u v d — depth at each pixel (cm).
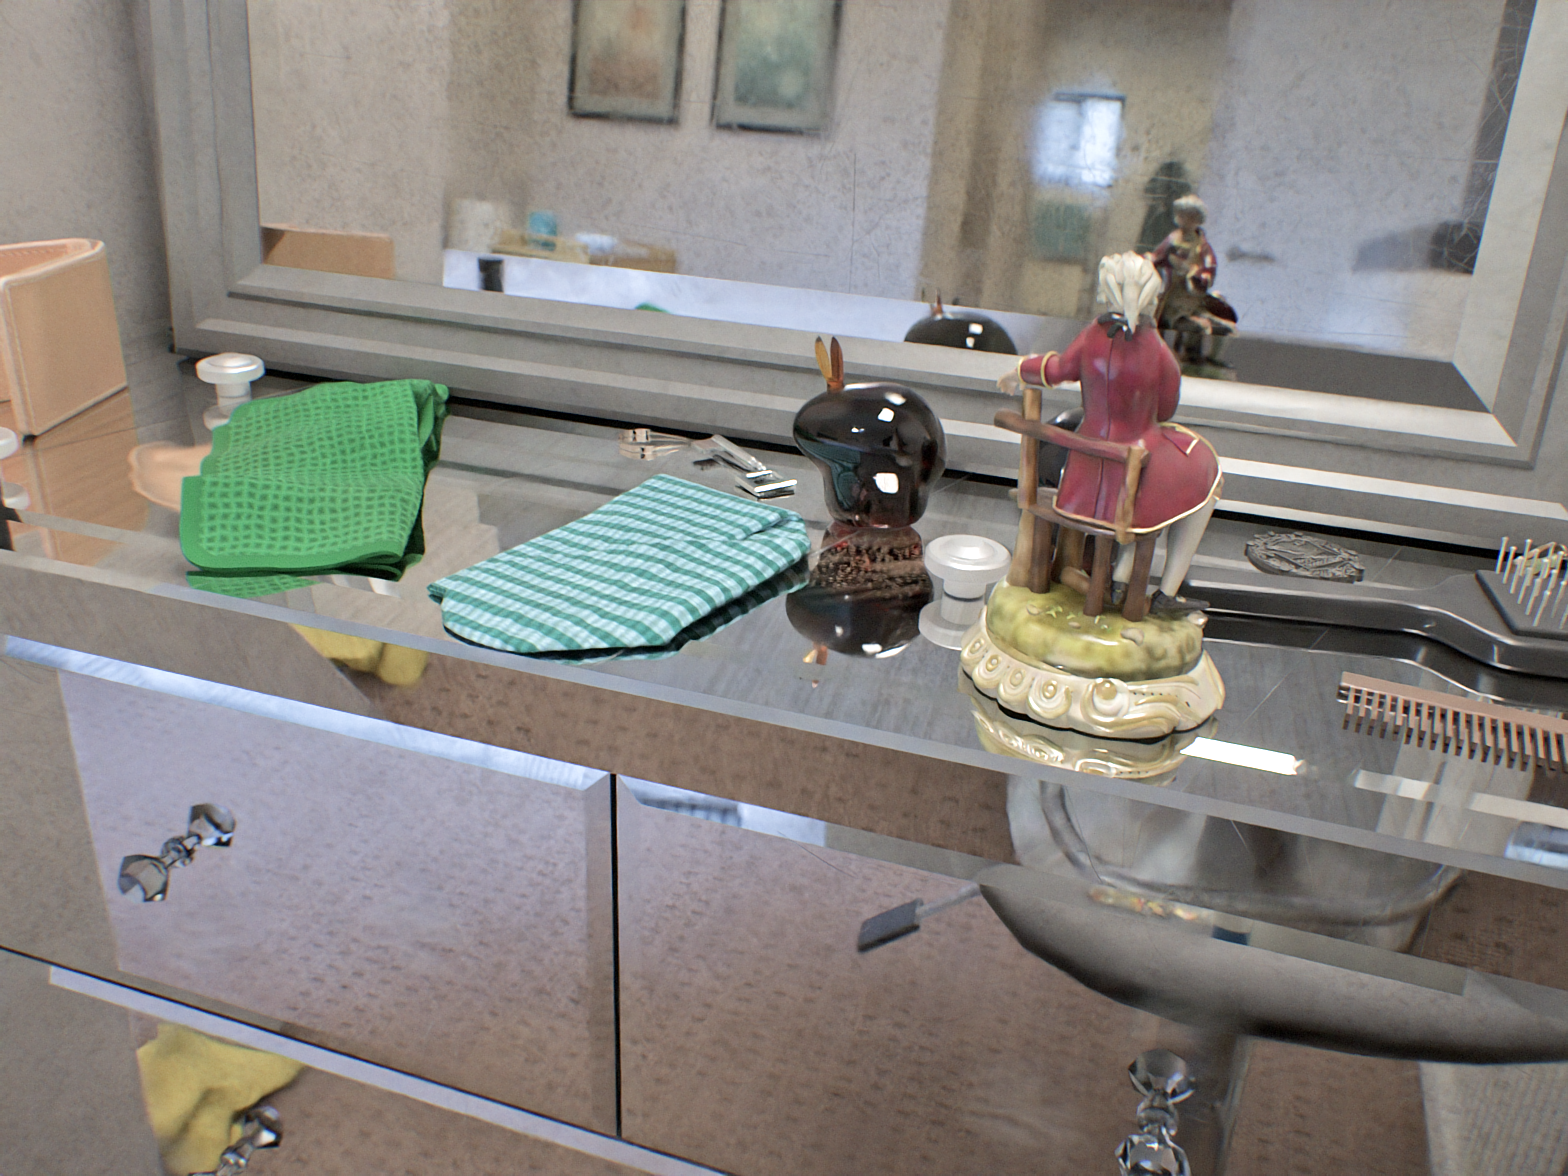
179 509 63.1
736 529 61.3
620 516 62.4
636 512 62.8
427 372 79.7
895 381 71.3
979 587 57.3
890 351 71.4
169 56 78.9
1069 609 48.9
